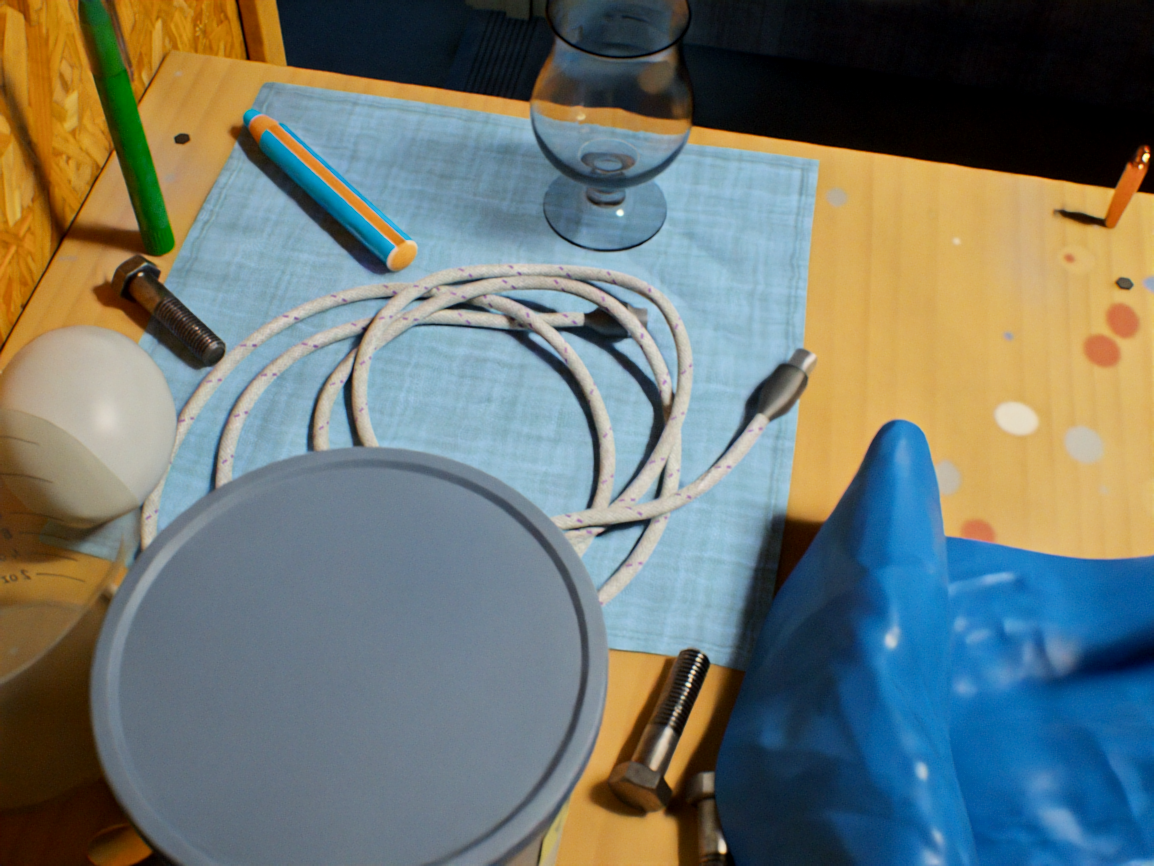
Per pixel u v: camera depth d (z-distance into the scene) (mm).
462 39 1932
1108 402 570
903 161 650
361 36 1929
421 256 603
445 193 626
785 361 575
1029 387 573
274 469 386
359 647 357
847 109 1872
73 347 488
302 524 378
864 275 607
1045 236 624
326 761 338
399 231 591
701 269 604
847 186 639
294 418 550
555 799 333
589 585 368
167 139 643
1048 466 550
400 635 359
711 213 624
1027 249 619
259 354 569
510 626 362
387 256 586
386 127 651
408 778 337
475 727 345
